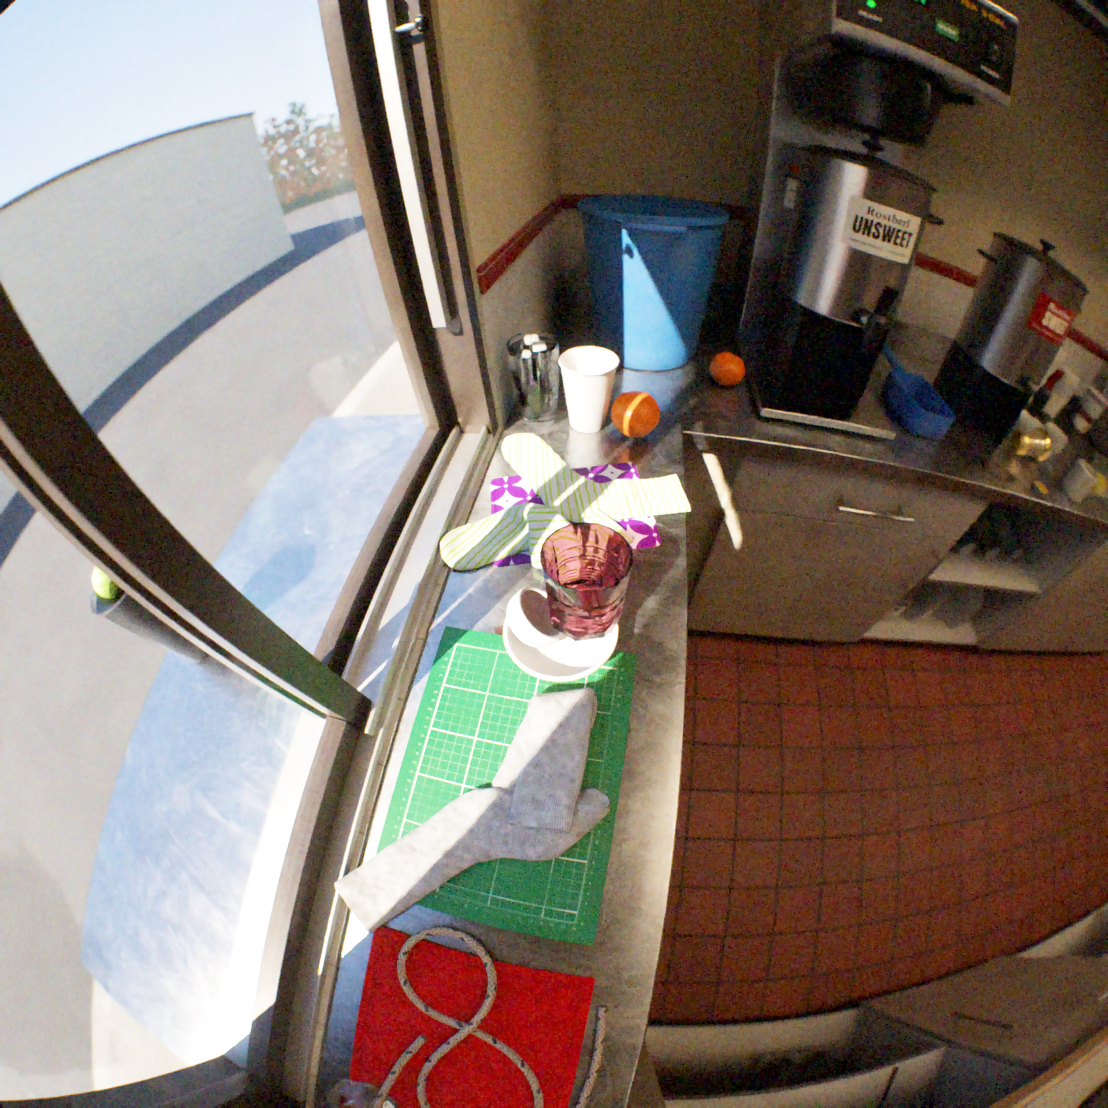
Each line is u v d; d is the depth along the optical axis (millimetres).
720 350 944
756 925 905
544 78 569
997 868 794
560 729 392
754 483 837
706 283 733
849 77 292
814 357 878
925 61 180
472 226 447
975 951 637
